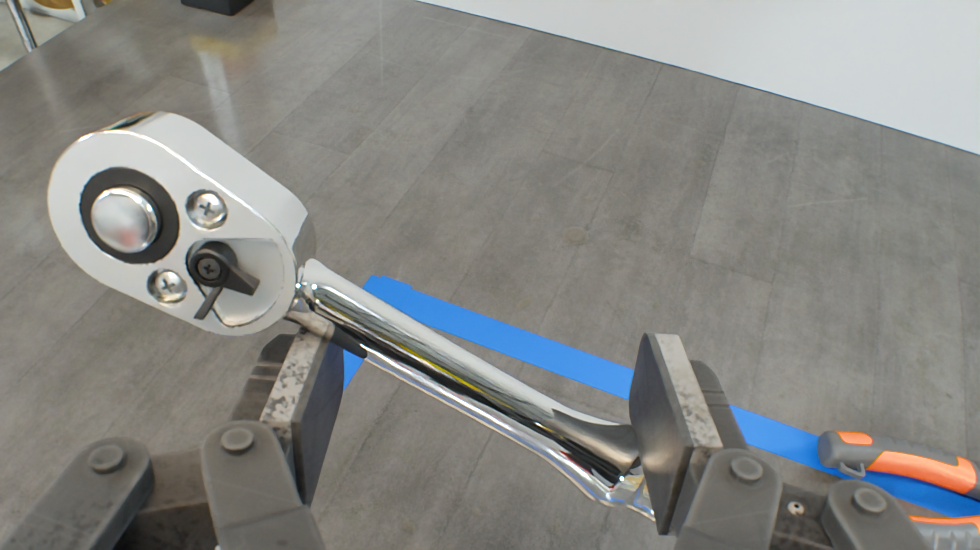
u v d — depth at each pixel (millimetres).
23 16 1267
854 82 611
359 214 511
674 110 621
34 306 439
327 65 642
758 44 624
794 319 464
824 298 478
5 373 403
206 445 106
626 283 478
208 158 121
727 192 549
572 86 638
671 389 129
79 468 99
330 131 575
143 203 115
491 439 394
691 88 647
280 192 130
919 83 587
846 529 99
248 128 573
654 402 136
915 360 445
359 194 525
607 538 358
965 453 399
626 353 439
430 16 713
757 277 488
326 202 518
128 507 96
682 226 519
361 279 469
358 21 700
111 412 391
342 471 376
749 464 108
